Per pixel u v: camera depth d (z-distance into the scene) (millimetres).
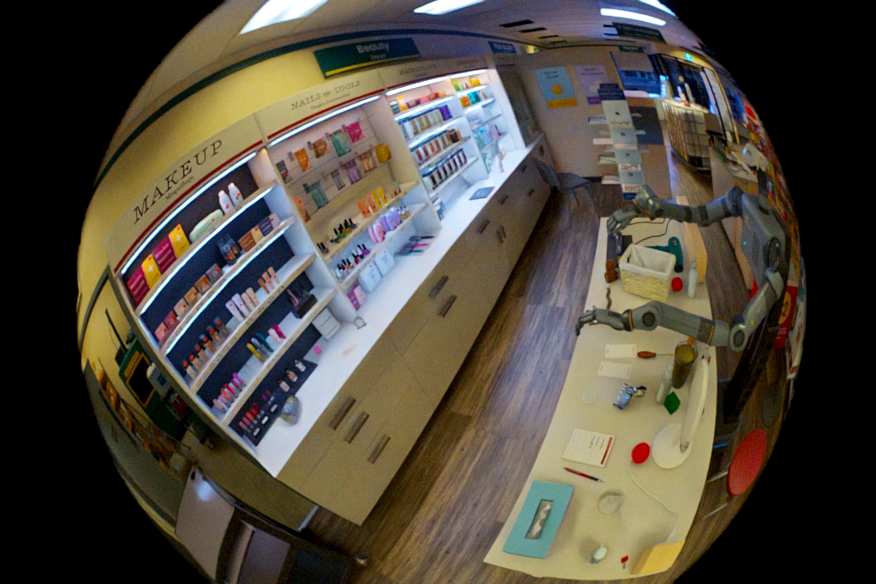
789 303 808
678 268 1128
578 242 3241
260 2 569
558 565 525
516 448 1805
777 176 1267
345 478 1502
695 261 990
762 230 463
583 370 1018
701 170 3520
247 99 1282
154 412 2566
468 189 3012
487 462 1800
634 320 773
